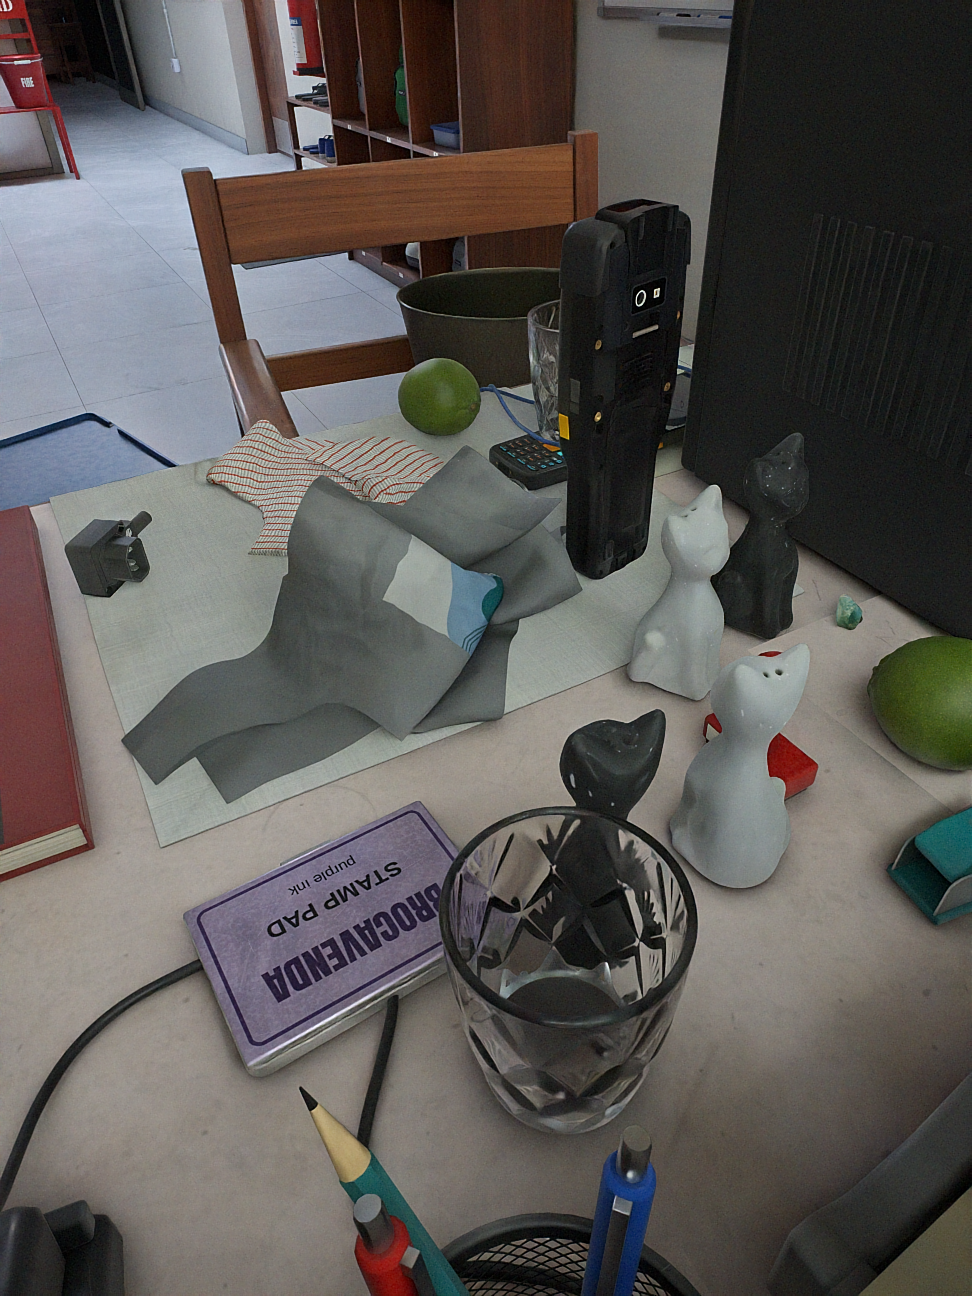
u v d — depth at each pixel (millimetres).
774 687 321
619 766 292
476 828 405
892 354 466
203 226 1101
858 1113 301
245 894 363
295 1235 278
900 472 485
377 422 755
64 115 8352
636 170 2734
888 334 463
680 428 693
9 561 564
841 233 469
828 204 471
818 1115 301
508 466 652
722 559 419
